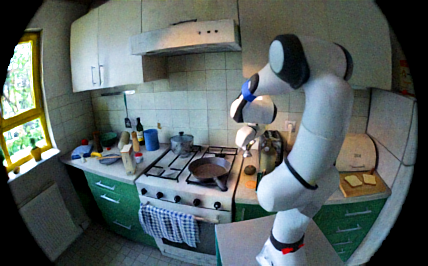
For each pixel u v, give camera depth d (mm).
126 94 1586
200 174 1051
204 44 862
